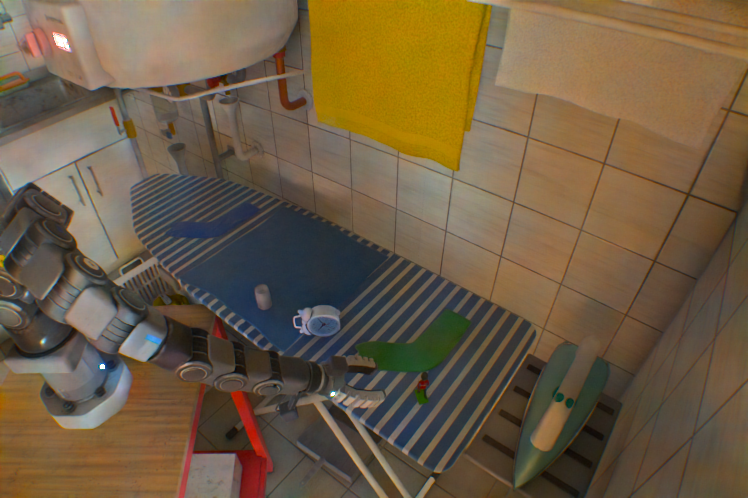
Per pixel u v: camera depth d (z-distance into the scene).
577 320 0.999
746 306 0.425
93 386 0.779
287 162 1.379
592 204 0.832
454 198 1.045
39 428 0.780
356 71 0.685
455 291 0.982
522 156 0.875
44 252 0.426
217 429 1.693
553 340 1.077
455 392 0.799
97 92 1.885
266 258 1.067
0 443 0.755
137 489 0.705
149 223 1.178
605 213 0.824
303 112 1.212
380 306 0.953
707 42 0.330
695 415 0.423
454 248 1.130
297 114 1.232
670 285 0.809
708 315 0.564
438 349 0.864
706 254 0.735
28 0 0.708
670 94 0.504
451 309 0.944
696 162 0.672
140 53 0.701
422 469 1.574
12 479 0.707
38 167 1.779
